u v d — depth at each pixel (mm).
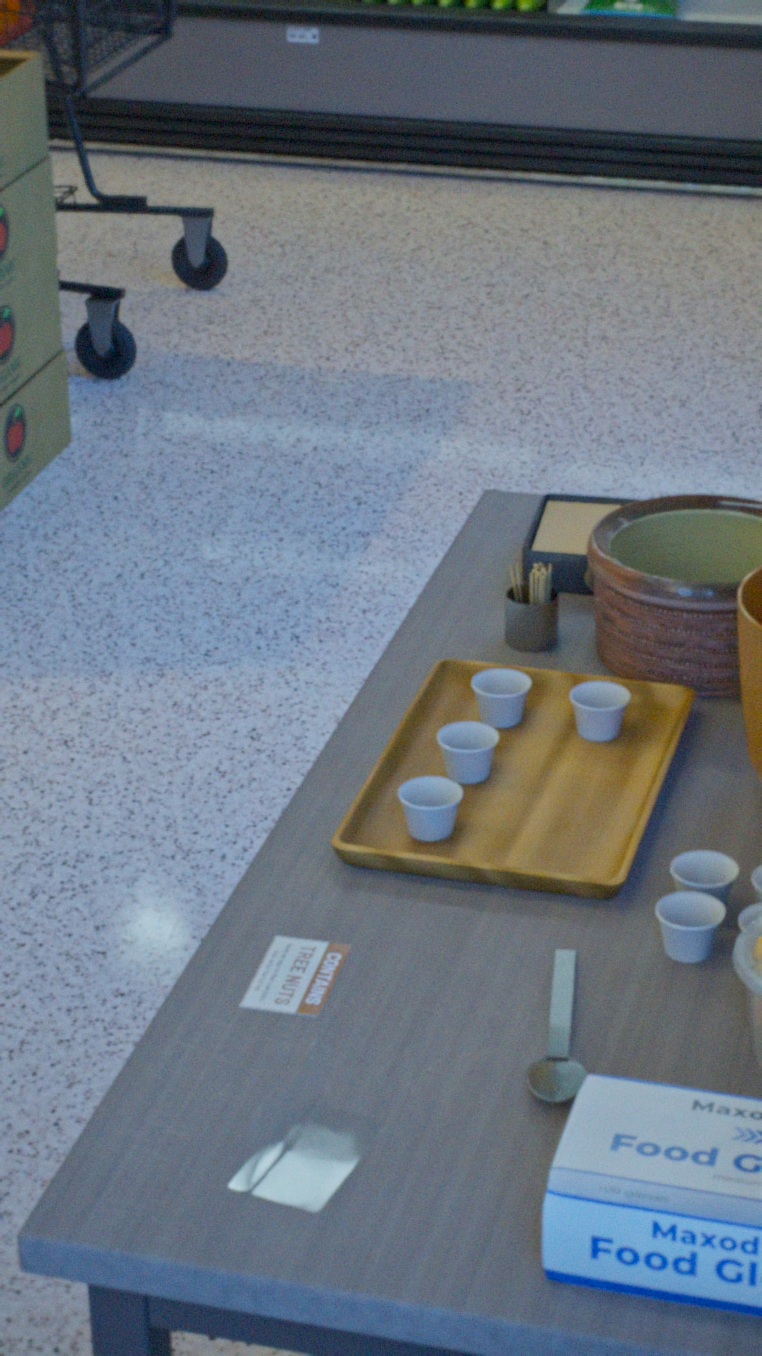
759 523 2306
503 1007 1812
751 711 2006
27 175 4534
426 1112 1707
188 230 5547
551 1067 1744
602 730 2129
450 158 6283
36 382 4672
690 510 2321
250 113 6371
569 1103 1714
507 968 1855
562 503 2492
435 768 2098
